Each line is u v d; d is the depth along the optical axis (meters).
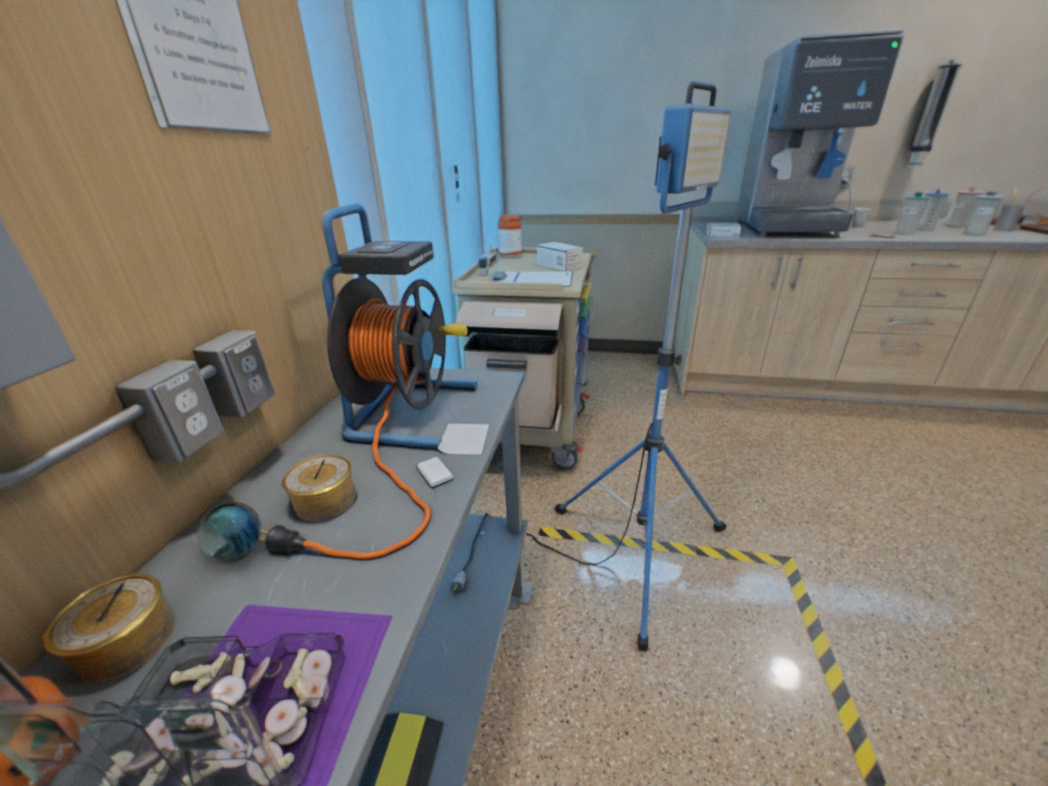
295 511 0.756
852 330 2.443
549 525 1.864
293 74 0.910
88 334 0.584
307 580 0.642
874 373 2.529
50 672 0.536
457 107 2.082
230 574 0.655
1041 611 1.473
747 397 2.752
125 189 0.615
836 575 1.615
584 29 2.534
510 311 1.671
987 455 2.195
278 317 0.916
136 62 0.618
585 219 2.999
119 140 0.604
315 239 1.012
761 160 2.364
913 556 1.679
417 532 0.705
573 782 1.109
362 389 0.978
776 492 2.004
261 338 0.875
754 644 1.402
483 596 1.224
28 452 0.531
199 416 0.690
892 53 1.912
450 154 2.034
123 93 0.605
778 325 2.500
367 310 0.921
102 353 0.601
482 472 0.854
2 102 0.488
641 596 1.561
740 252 2.361
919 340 2.406
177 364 0.675
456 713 0.972
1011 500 1.922
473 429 0.975
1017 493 1.959
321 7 1.121
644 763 1.140
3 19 0.484
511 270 1.998
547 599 1.560
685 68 2.535
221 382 0.750
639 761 1.144
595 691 1.293
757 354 2.598
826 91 2.009
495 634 1.127
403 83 1.562
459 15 2.026
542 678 1.328
